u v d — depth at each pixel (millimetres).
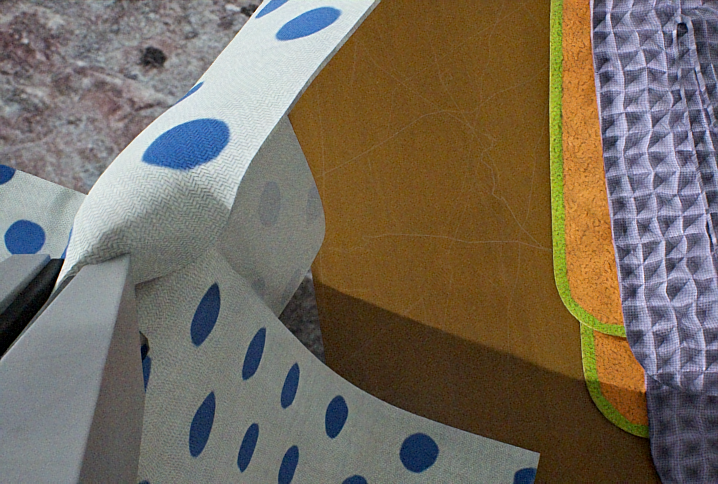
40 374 94
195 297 157
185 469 174
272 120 133
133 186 129
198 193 129
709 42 298
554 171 307
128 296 124
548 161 314
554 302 301
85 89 310
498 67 322
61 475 77
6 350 104
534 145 315
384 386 290
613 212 296
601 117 304
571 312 296
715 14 300
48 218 296
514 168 312
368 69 319
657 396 286
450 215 306
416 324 296
